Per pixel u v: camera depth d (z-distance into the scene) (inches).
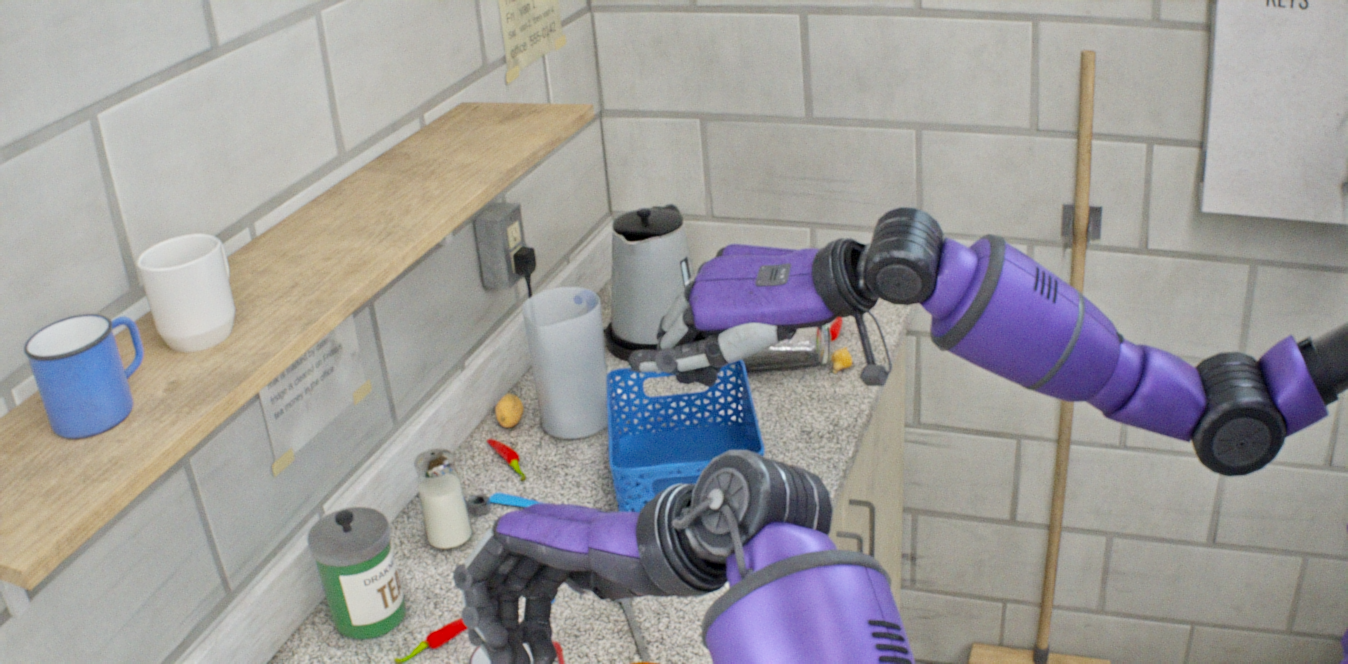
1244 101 70.13
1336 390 52.31
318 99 58.95
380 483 65.92
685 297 58.96
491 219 74.12
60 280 44.30
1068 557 93.90
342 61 60.45
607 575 39.11
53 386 38.74
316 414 61.08
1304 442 82.40
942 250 53.96
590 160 90.13
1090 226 79.07
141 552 49.69
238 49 52.92
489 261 75.40
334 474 63.16
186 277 43.55
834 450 70.16
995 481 93.15
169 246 45.85
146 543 49.97
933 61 80.41
